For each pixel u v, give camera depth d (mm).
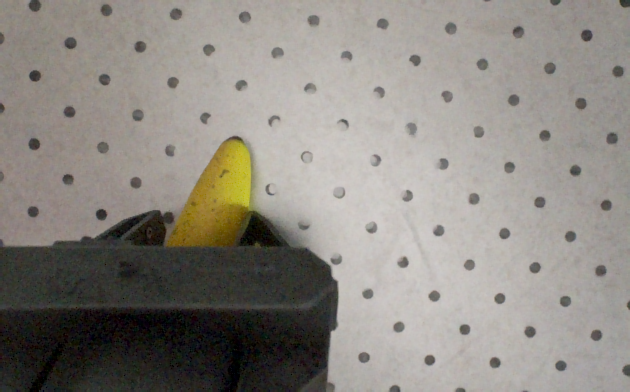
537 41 189
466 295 194
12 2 185
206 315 108
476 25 188
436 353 195
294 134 189
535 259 194
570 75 190
